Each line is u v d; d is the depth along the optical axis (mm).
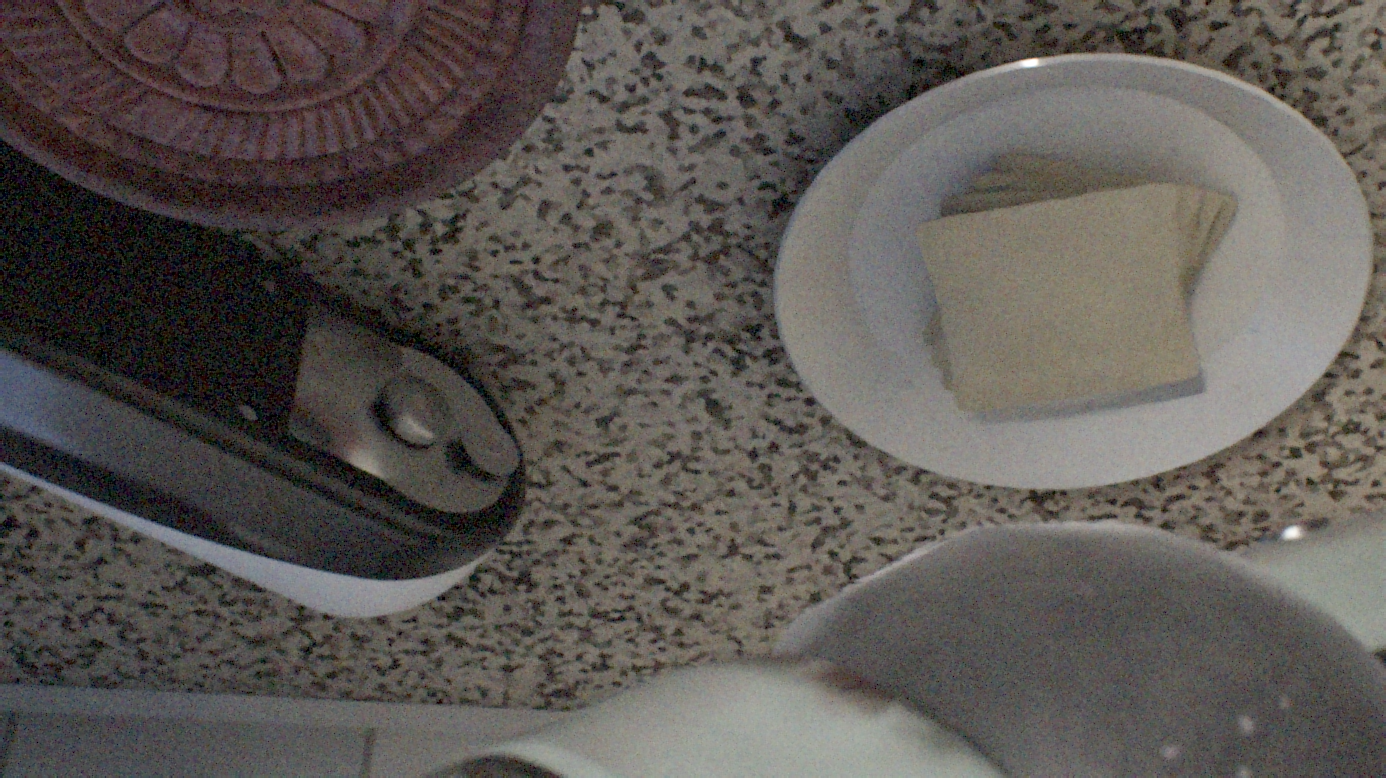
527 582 686
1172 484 653
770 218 590
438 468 591
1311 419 635
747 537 671
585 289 608
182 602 695
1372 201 584
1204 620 64
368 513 572
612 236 595
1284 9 546
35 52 443
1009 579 65
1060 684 62
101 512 581
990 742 61
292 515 571
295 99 449
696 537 672
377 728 724
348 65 444
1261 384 608
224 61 443
